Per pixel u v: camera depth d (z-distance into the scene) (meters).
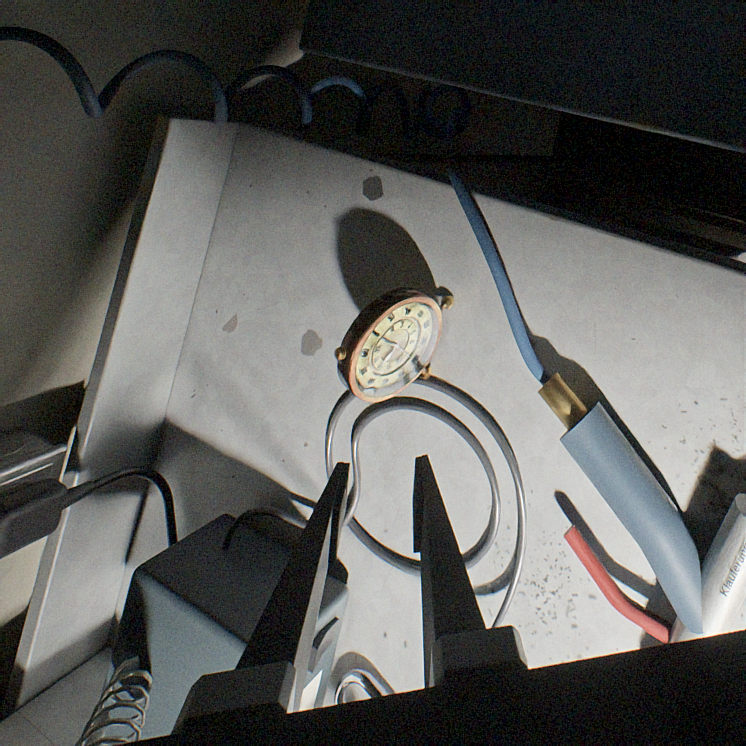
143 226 0.443
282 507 0.444
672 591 0.328
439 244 0.429
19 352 0.424
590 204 1.194
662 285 0.375
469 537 0.396
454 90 0.592
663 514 0.337
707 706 0.091
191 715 0.093
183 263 0.478
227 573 0.400
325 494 0.175
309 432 0.444
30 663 0.428
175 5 0.477
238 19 0.531
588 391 0.382
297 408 0.450
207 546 0.417
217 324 0.484
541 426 0.389
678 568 0.328
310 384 0.449
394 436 0.422
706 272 0.368
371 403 0.431
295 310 0.461
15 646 0.460
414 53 0.414
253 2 0.541
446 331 0.419
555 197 1.321
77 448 0.436
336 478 0.186
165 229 0.459
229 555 0.414
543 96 0.379
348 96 0.676
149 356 0.467
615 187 1.190
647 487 0.343
